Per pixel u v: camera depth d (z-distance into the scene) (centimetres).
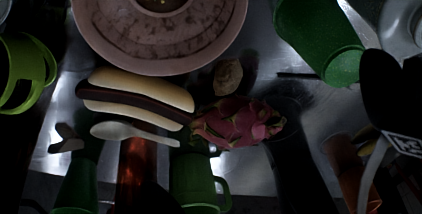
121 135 41.2
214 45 26.9
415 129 7.8
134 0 26.7
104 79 29.0
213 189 45.3
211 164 49.9
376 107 10.5
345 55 22.8
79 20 22.0
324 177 63.5
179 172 45.7
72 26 28.4
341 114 46.3
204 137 37.0
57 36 28.9
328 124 47.9
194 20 28.3
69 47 30.2
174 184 44.9
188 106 33.5
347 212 83.6
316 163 57.7
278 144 50.1
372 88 10.4
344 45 22.7
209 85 37.6
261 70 36.9
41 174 95.2
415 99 8.7
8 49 20.5
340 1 30.4
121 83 30.1
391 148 59.0
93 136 42.2
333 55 23.1
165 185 55.8
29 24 27.1
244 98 35.9
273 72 37.4
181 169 46.1
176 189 44.0
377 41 35.4
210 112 35.8
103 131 40.8
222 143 36.0
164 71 27.5
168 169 51.5
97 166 48.3
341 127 49.2
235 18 24.8
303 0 27.3
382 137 9.6
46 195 96.6
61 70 32.4
